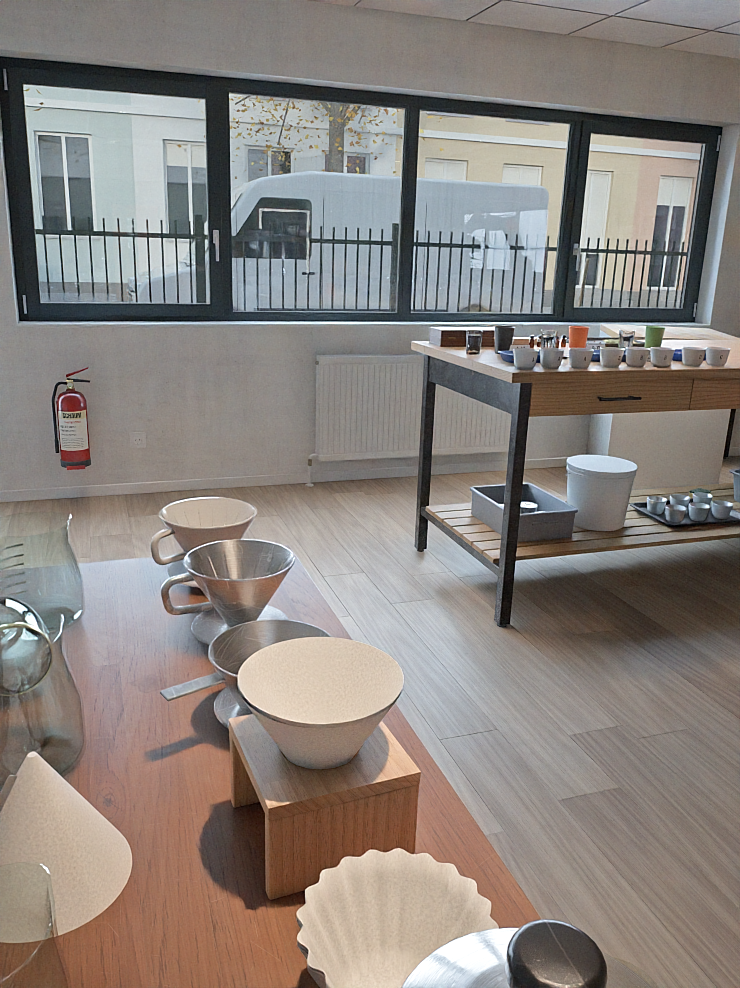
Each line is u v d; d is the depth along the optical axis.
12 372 4.032
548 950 0.240
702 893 1.743
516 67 4.408
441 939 0.477
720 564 3.644
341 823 0.544
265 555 0.927
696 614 3.122
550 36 4.419
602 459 3.413
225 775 0.666
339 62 4.108
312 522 4.030
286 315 4.538
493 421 4.884
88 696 0.775
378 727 0.609
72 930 0.511
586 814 1.982
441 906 0.484
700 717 2.418
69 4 3.662
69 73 3.847
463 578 3.397
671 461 4.376
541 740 2.280
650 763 2.190
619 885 1.759
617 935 1.628
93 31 3.723
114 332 4.134
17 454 4.152
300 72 4.062
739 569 3.592
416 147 4.504
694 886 1.762
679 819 1.973
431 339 3.367
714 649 2.845
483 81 4.372
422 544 3.667
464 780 2.096
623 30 4.306
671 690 2.565
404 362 4.588
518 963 0.236
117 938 0.506
